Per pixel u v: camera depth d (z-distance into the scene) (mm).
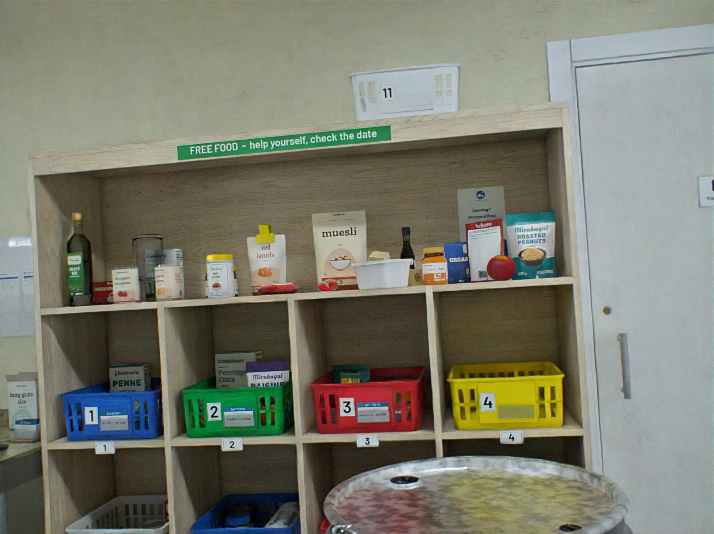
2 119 2503
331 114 2314
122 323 2407
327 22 2321
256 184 2340
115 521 2319
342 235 2176
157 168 2319
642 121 2160
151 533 1998
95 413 2028
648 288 2149
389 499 1538
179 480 2018
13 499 2472
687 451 2123
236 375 2212
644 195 2155
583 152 2186
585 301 2162
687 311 2130
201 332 2253
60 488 2087
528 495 1506
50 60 2477
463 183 2232
